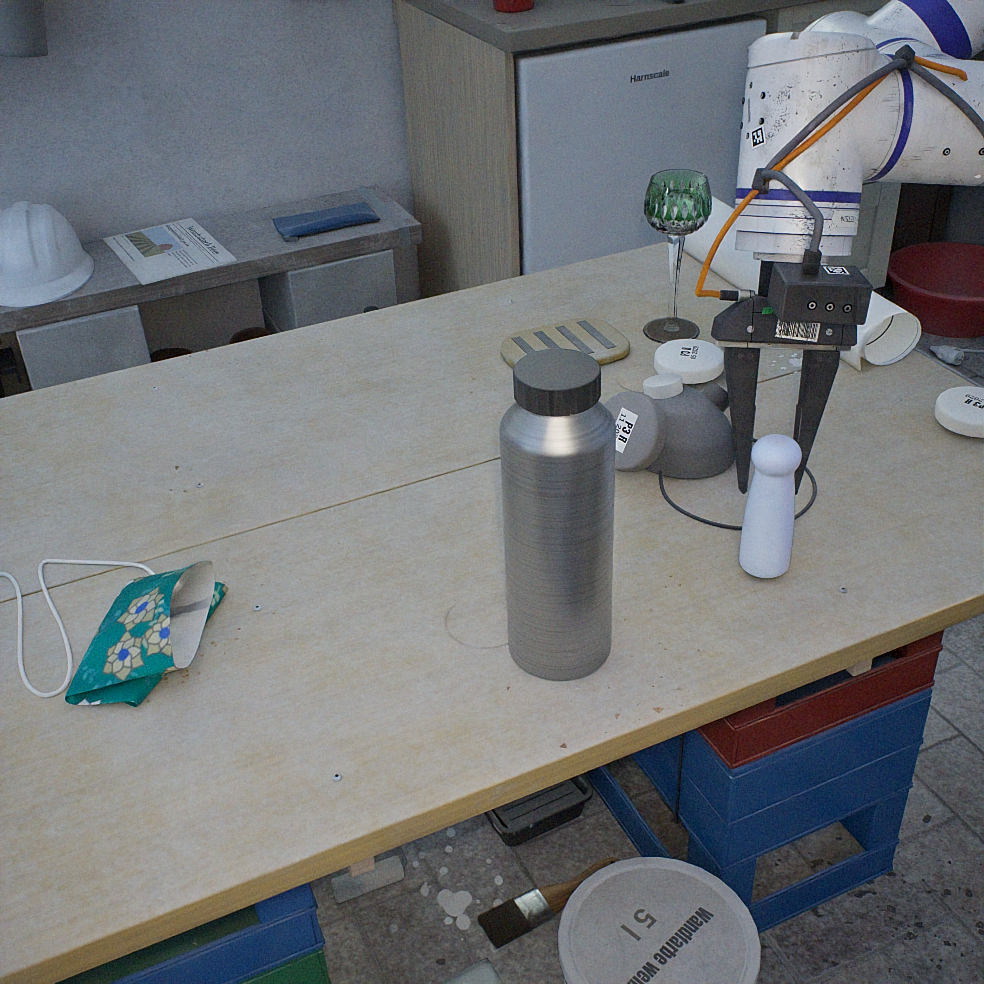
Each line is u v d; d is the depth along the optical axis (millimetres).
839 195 921
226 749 906
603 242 2432
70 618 1043
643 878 1430
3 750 915
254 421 1313
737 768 1365
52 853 831
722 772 1382
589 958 1344
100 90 2430
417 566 1084
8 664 997
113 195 2548
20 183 2455
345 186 2765
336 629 1016
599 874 1435
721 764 1379
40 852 832
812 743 1400
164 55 2449
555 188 2318
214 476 1224
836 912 1606
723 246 1548
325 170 2724
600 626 934
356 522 1146
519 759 885
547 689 945
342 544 1117
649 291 1548
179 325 2764
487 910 1613
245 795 867
